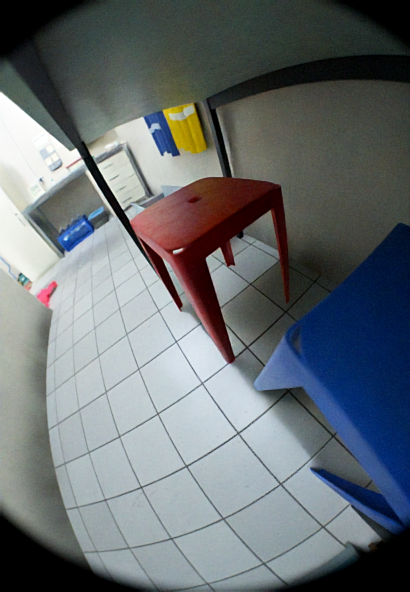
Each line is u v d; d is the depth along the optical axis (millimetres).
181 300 771
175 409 472
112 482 310
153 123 786
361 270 132
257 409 418
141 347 663
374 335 94
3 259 1511
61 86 75
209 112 464
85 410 512
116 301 902
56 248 1731
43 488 206
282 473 277
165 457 369
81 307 976
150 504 261
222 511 233
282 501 221
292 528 155
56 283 1338
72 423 475
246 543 148
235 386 481
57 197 1732
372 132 197
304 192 479
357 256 442
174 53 108
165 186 1255
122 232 1588
